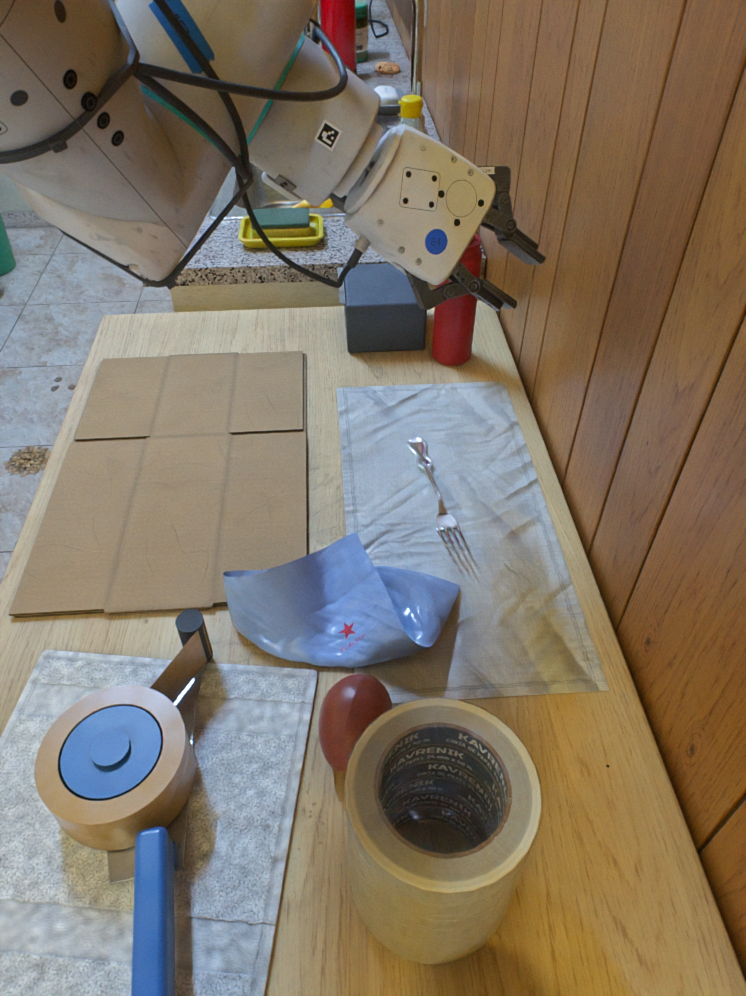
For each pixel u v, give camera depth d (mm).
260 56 437
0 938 494
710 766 520
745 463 456
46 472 839
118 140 369
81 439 872
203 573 720
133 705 561
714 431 491
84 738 540
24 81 307
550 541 757
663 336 559
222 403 920
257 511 781
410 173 582
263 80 449
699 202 499
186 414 904
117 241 435
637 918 505
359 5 1902
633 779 575
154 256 455
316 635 656
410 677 641
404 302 966
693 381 516
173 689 605
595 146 678
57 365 2498
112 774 520
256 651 663
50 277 2952
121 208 414
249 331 1057
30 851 535
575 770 581
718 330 480
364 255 1163
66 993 472
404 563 736
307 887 520
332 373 979
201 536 755
